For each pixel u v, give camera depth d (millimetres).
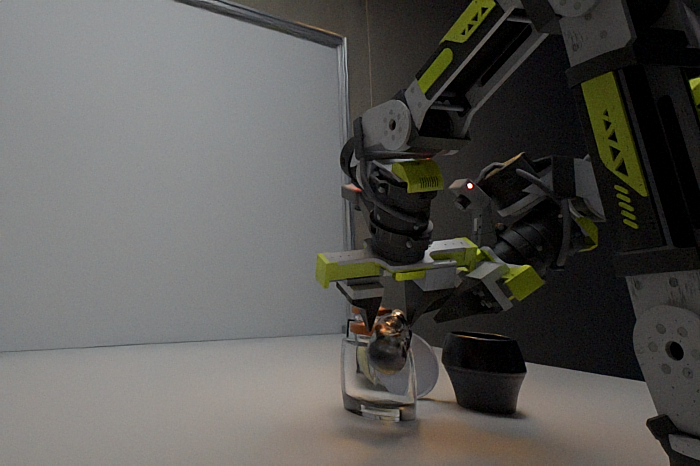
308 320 1596
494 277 777
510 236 826
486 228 839
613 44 528
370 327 833
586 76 540
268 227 1570
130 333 1315
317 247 1653
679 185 526
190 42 1522
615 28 527
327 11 2046
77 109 1326
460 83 746
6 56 1257
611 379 1218
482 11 654
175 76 1482
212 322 1433
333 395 967
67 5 1351
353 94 2053
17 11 1285
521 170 836
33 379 965
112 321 1296
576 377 1219
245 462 654
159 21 1480
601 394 1078
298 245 1617
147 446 687
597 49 540
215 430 758
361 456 692
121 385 957
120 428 746
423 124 743
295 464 656
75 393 895
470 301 796
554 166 821
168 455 663
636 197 497
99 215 1317
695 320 450
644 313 482
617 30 525
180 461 647
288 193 1625
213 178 1498
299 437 748
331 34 1781
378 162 802
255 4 1872
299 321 1579
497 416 894
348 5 2109
